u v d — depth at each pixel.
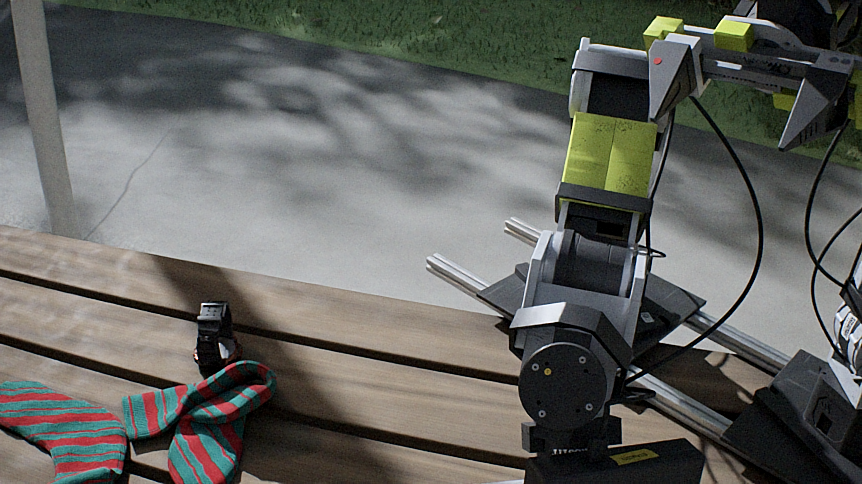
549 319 0.514
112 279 0.995
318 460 0.742
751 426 0.753
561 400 0.495
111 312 0.933
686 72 0.486
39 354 0.876
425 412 0.807
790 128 0.418
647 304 0.923
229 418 0.747
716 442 0.771
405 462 0.745
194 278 1.005
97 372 0.834
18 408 0.759
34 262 1.022
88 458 0.710
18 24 1.884
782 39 0.465
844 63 0.433
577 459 0.502
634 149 0.594
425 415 0.803
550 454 0.561
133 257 1.043
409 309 0.964
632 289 0.534
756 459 0.716
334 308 0.960
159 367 0.849
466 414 0.806
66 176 2.158
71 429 0.743
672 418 0.803
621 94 0.614
